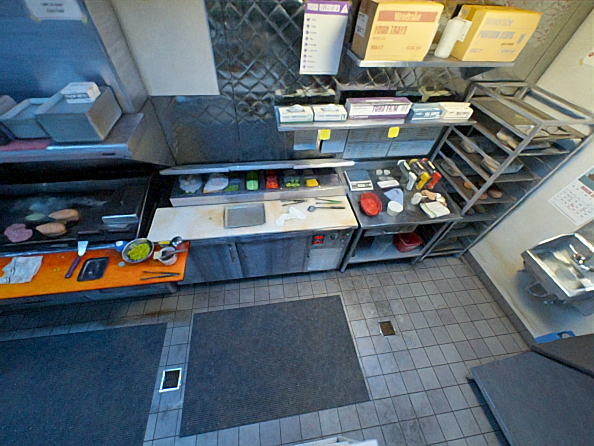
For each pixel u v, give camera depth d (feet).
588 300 5.871
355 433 5.836
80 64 4.124
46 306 7.520
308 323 7.498
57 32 3.774
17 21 3.619
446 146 7.904
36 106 4.207
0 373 6.321
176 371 6.747
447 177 7.546
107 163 6.672
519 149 5.350
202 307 7.704
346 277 8.634
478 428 5.996
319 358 6.865
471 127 7.364
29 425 5.677
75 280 5.051
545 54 6.055
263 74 5.509
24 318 7.259
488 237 8.355
